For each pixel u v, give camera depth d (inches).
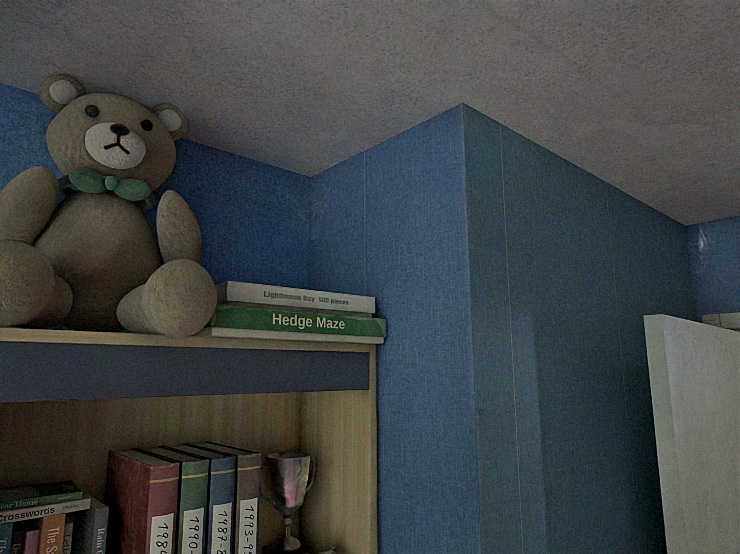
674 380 46.61
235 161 50.19
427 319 41.03
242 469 35.36
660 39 33.24
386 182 46.69
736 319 69.37
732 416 59.66
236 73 36.77
